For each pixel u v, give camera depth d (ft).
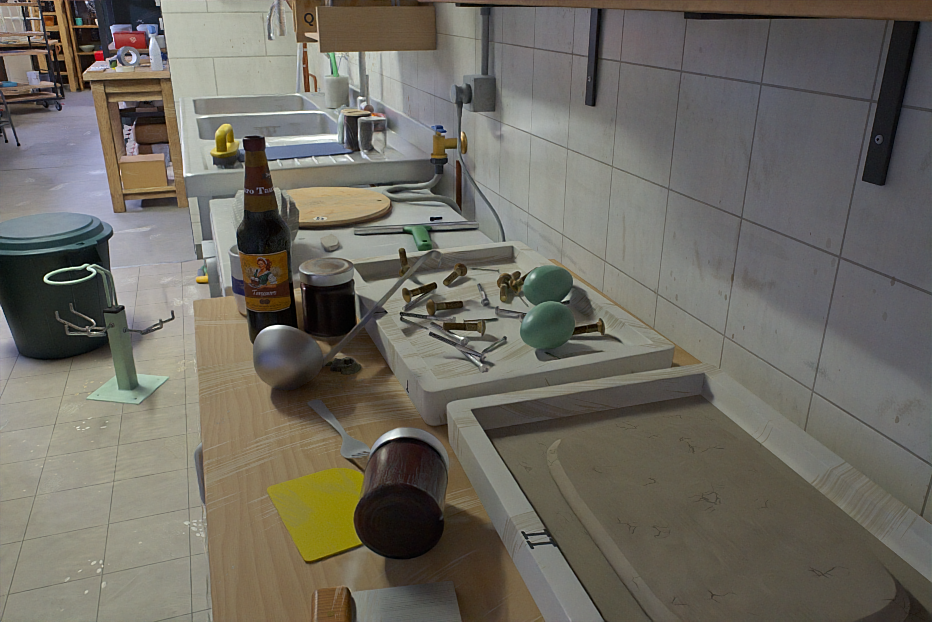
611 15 3.593
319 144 6.978
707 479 2.199
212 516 2.278
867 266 2.376
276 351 2.864
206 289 11.764
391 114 7.568
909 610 1.830
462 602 1.959
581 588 1.788
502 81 4.929
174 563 6.125
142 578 5.967
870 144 2.277
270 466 2.518
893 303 2.302
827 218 2.504
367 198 5.585
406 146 6.887
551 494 2.249
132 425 8.071
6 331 10.290
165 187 15.951
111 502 6.853
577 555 2.006
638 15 3.383
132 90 15.144
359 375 3.118
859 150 2.350
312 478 2.445
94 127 25.739
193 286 11.882
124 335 8.530
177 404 8.484
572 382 2.885
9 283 9.003
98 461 7.451
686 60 3.101
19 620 5.565
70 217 9.671
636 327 3.185
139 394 8.656
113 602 5.732
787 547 1.937
